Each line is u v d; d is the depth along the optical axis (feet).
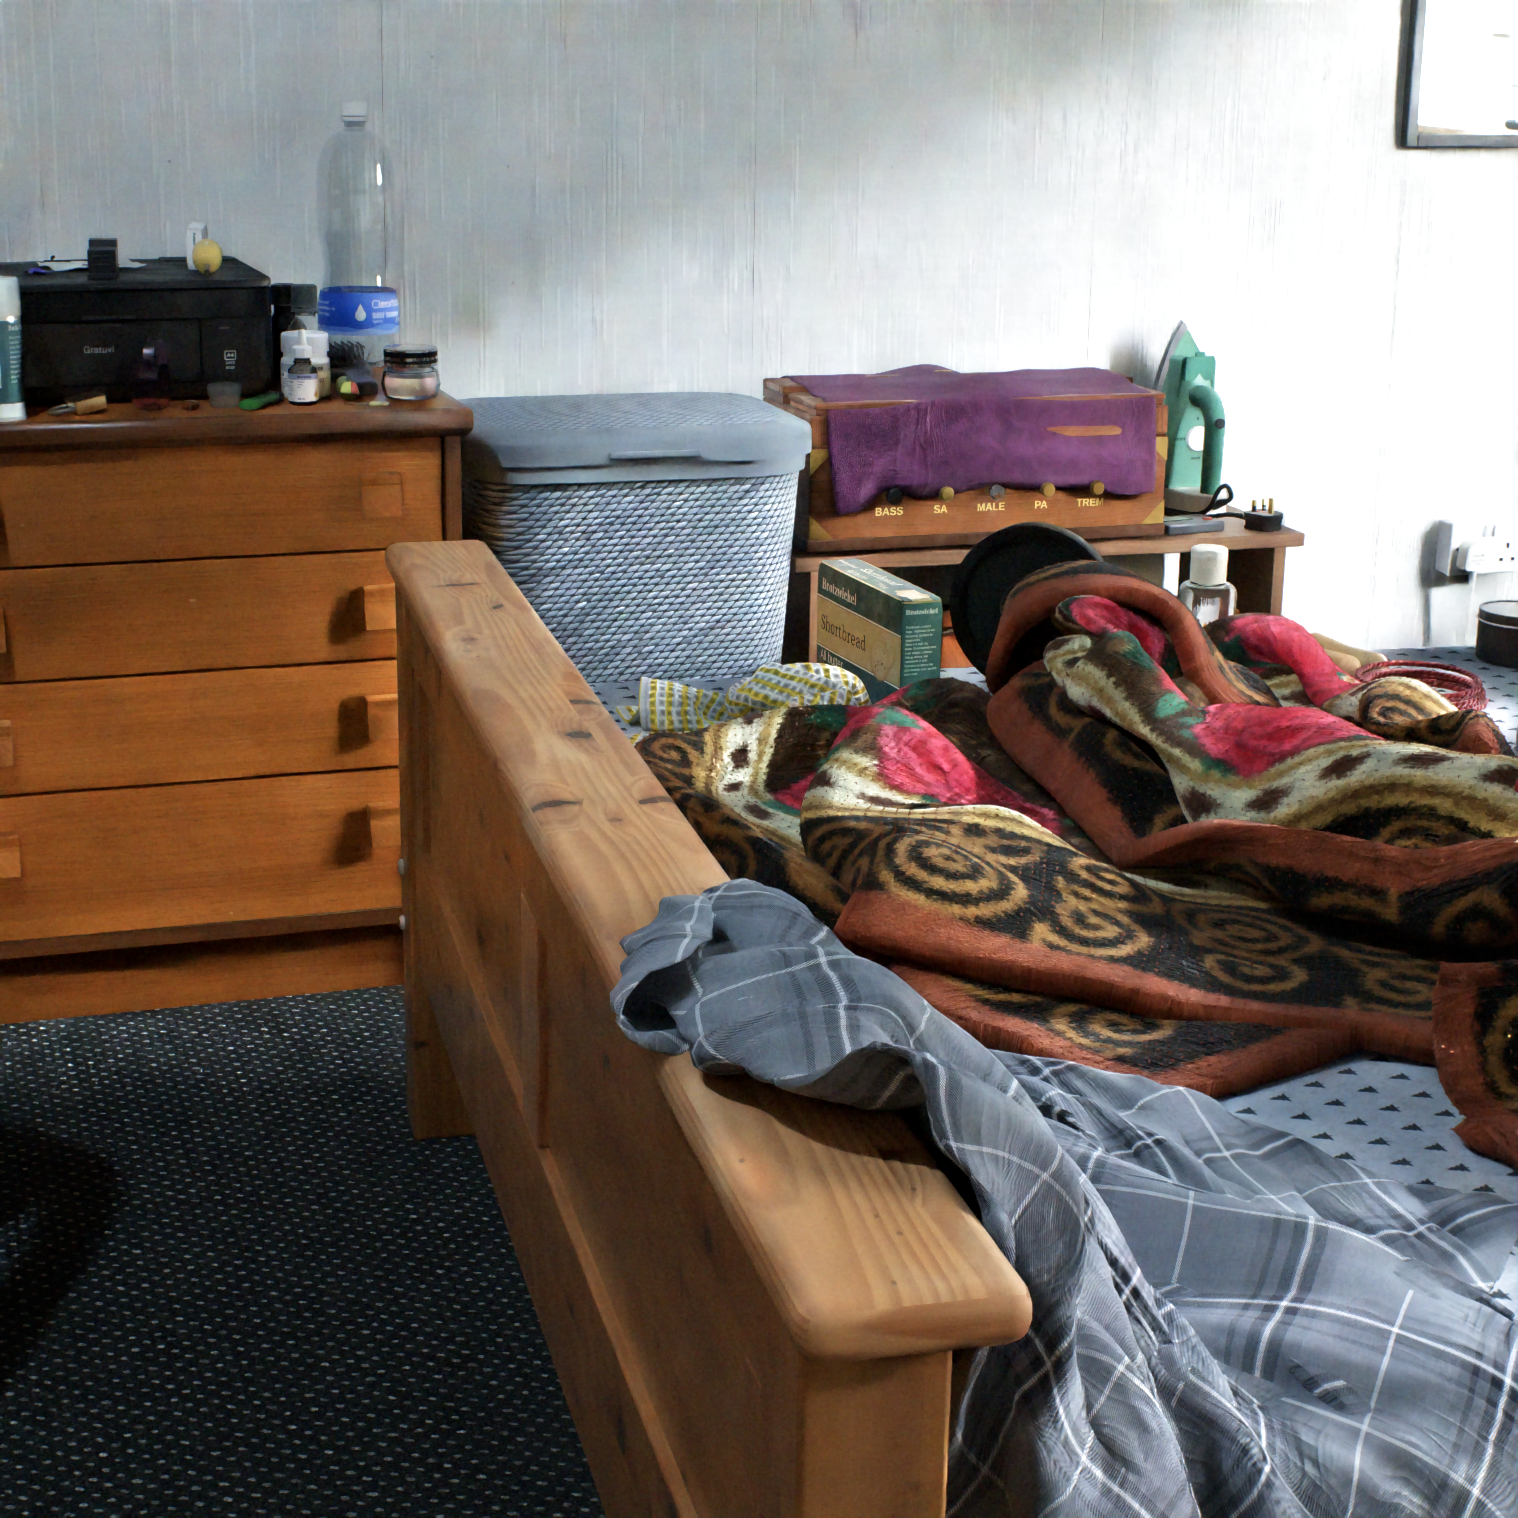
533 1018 6.188
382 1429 7.064
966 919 5.806
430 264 11.738
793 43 12.005
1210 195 12.894
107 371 9.518
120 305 9.471
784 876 6.168
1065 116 12.534
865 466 11.490
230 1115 9.050
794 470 10.282
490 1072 7.002
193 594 9.515
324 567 9.647
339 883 9.995
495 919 6.965
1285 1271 4.412
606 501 10.053
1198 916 6.180
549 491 9.971
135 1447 6.944
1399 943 6.054
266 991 10.117
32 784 9.509
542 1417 7.143
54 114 11.042
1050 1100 5.112
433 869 8.251
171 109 11.193
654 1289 5.014
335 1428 7.063
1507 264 13.550
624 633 10.255
